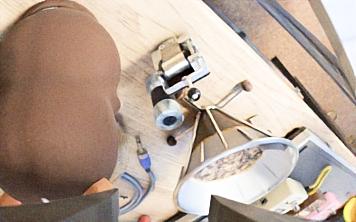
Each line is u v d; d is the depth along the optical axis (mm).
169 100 253
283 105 376
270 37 1359
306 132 396
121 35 252
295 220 52
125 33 252
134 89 290
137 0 238
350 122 2152
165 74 237
